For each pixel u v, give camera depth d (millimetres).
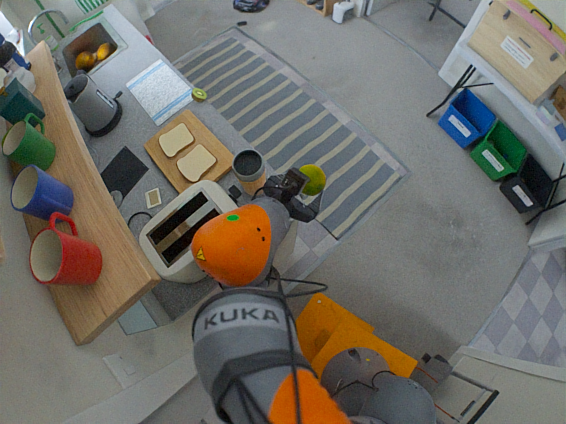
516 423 648
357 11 2304
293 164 1852
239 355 246
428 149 1897
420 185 1811
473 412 916
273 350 254
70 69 1096
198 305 815
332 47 2205
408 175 1830
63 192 383
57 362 276
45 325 305
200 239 425
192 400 596
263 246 455
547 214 1653
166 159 850
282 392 204
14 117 401
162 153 857
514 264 1625
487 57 1234
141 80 984
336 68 2124
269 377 221
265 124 1948
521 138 1796
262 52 2187
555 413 513
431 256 1664
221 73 2110
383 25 2327
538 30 863
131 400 342
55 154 442
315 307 1574
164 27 2359
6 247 315
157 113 929
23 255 350
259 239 450
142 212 813
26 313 280
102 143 902
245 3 2314
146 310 661
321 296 1593
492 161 1697
